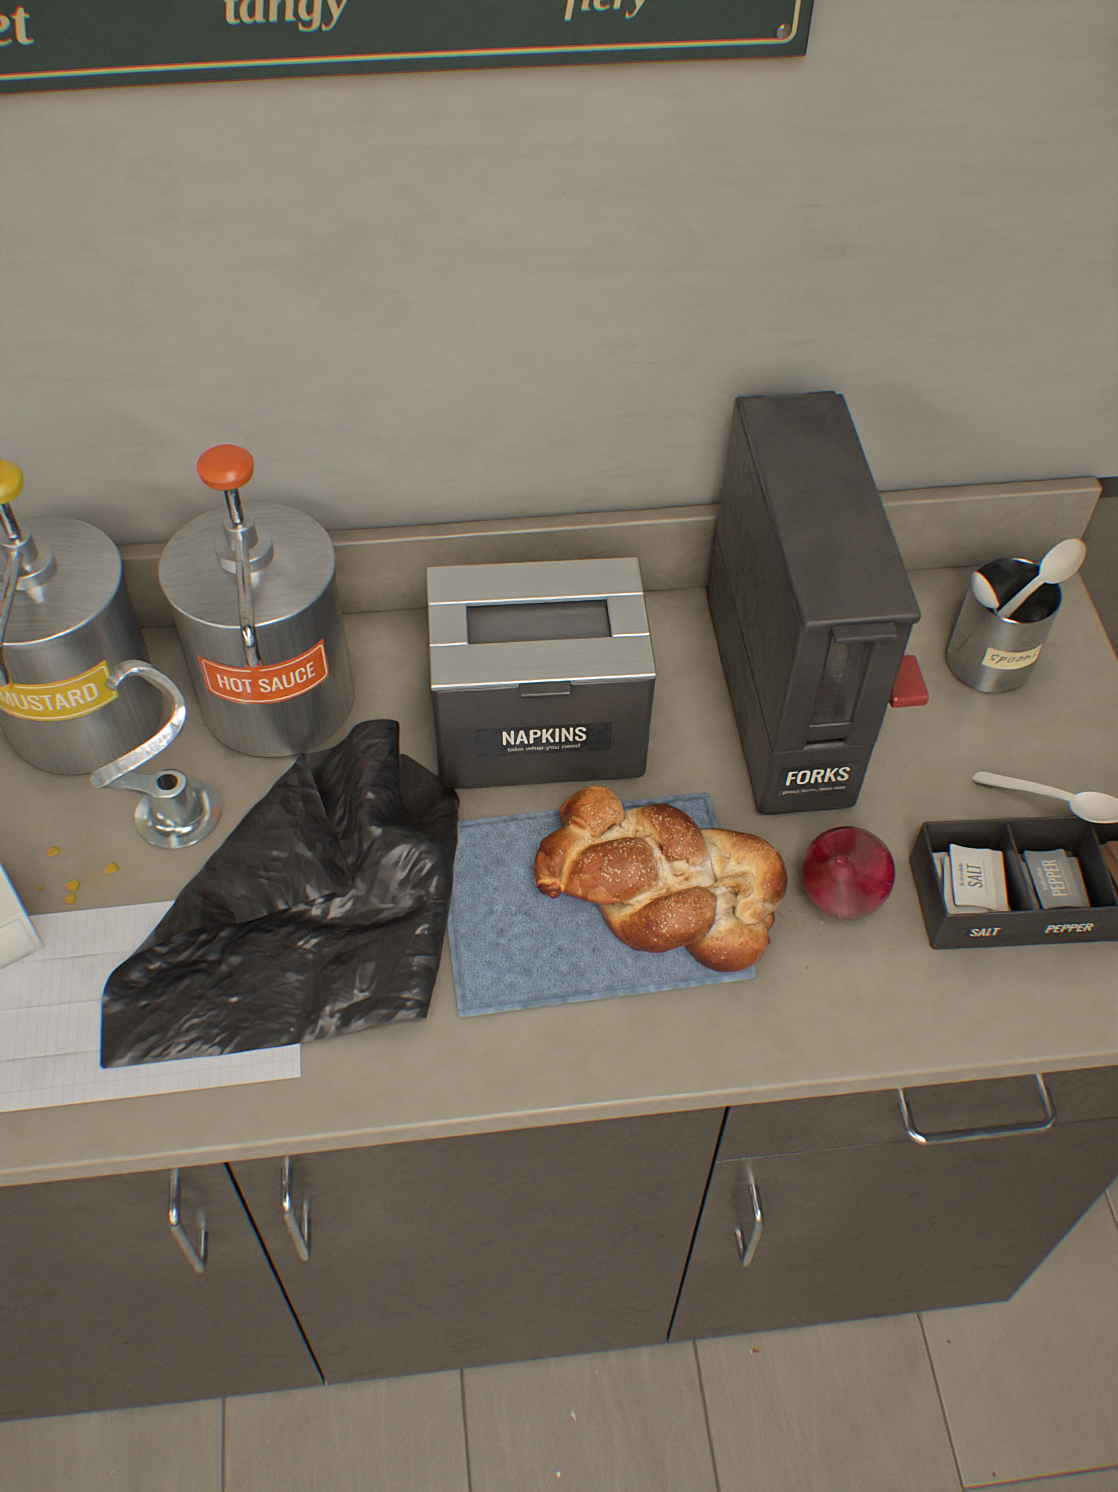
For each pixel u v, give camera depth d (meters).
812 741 1.256
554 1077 1.177
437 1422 1.871
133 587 1.405
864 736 1.247
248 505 1.290
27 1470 1.823
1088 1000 1.231
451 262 1.186
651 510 1.429
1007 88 1.122
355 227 1.150
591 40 1.037
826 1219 1.527
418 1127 1.153
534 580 1.293
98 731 1.305
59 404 1.250
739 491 1.293
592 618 1.282
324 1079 1.172
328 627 1.276
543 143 1.113
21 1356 1.566
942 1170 1.448
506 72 1.064
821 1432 1.875
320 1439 1.856
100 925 1.251
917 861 1.282
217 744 1.370
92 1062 1.176
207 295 1.183
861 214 1.198
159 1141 1.139
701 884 1.223
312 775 1.343
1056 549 1.372
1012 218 1.218
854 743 1.253
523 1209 1.391
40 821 1.314
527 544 1.423
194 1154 1.139
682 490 1.421
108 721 1.304
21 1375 1.622
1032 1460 1.859
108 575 1.235
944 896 1.251
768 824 1.330
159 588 1.410
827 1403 1.896
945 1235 1.622
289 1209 1.221
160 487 1.338
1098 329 1.325
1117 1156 1.480
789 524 1.169
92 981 1.219
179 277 1.166
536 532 1.411
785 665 1.178
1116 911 1.222
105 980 1.220
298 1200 1.300
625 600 1.281
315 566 1.245
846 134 1.138
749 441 1.238
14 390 1.233
